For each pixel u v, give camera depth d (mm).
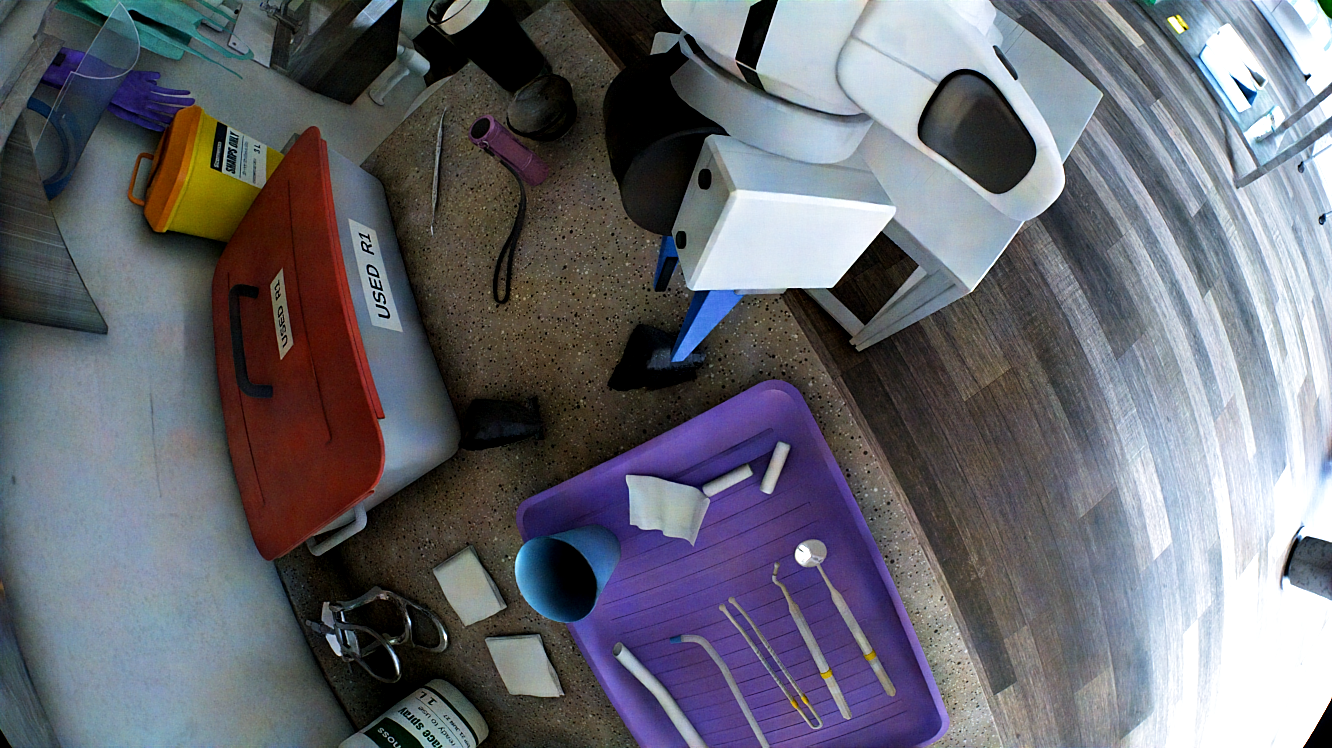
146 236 342
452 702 348
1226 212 700
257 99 641
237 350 306
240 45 604
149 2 274
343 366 293
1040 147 74
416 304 429
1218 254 723
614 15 1502
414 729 289
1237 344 670
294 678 295
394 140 479
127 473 235
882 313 777
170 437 307
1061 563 866
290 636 325
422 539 399
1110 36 890
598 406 357
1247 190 635
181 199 344
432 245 431
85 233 238
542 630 350
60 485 144
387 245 421
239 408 350
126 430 252
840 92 92
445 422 371
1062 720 730
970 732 227
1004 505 958
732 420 318
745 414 316
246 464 341
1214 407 702
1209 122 712
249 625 288
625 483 340
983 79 72
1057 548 879
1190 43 594
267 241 362
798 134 114
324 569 411
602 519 342
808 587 289
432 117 461
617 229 369
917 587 268
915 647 243
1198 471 705
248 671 252
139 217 333
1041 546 899
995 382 1009
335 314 303
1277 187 529
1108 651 730
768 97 108
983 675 884
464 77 455
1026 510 933
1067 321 950
